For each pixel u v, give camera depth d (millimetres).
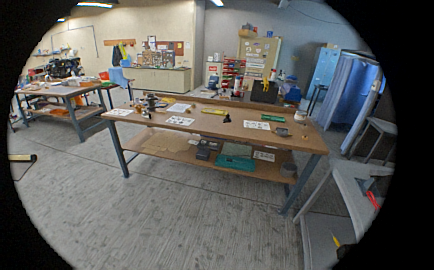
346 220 1293
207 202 1700
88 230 1334
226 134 1238
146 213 1550
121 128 3074
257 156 1742
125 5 4638
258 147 1899
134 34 5117
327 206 1653
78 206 1545
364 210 691
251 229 1441
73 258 1079
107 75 3307
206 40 5674
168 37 4916
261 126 1384
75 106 2769
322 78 4879
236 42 5455
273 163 1646
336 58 4446
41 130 2897
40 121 3252
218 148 1799
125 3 4600
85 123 3216
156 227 1428
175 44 4976
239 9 4861
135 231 1378
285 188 1650
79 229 1329
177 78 4981
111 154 2352
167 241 1319
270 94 1913
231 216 1561
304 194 1813
